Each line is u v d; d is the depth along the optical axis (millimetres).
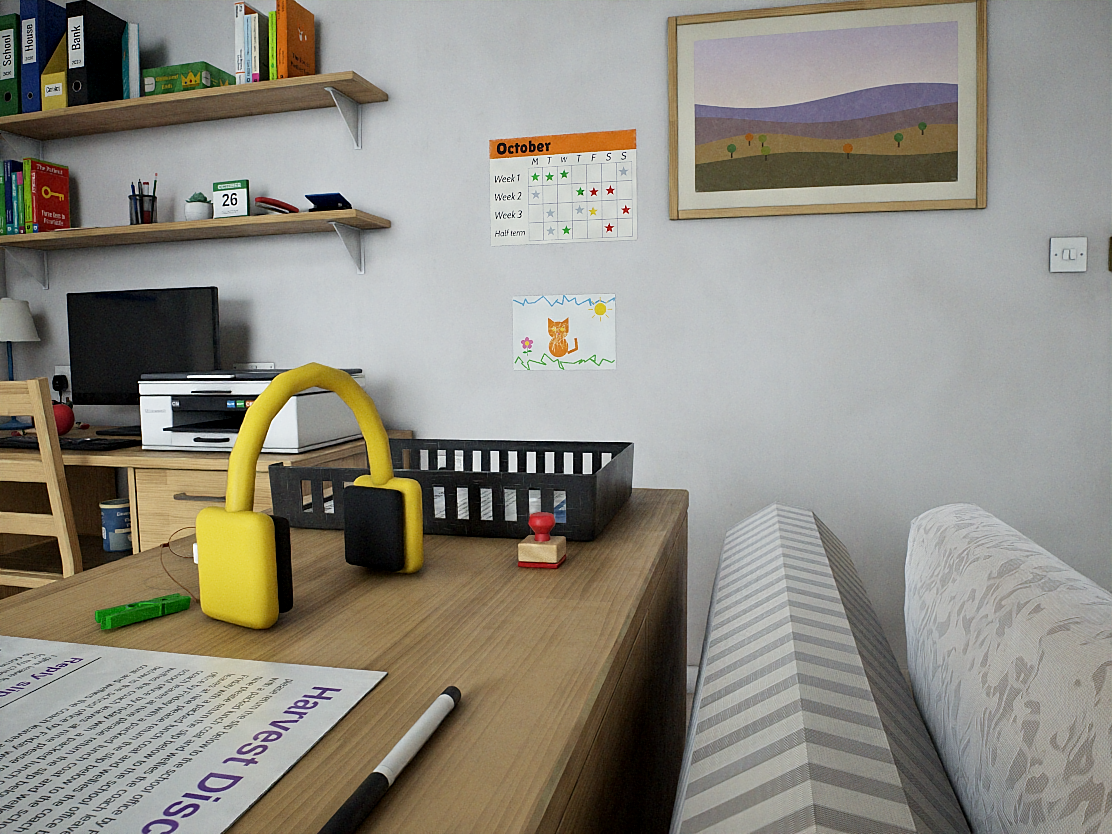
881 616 2166
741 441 2214
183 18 2506
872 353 2114
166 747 367
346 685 438
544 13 2238
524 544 677
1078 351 1995
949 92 2003
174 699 419
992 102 1992
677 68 2156
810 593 606
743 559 774
